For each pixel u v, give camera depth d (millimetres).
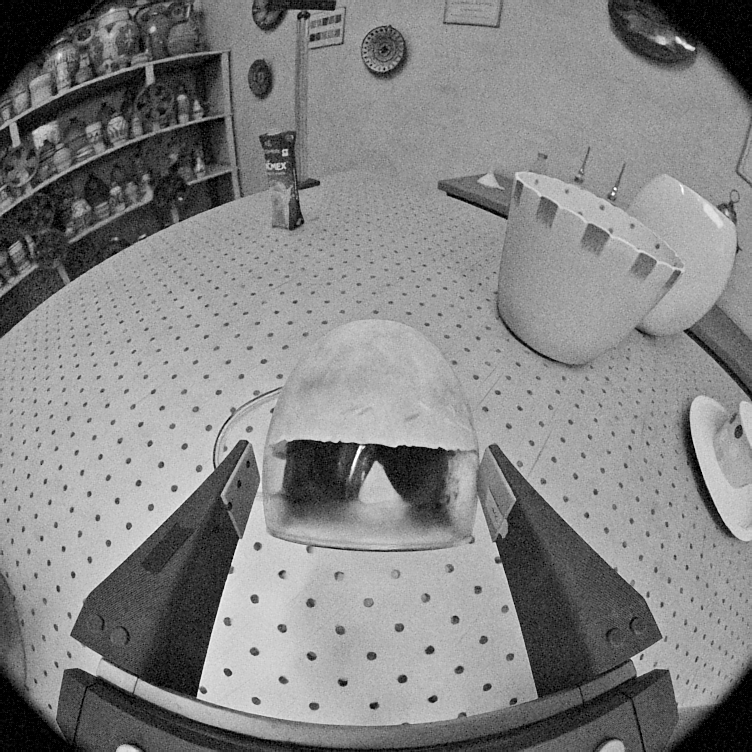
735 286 500
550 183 280
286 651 133
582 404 268
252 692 112
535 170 833
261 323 303
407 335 115
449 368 116
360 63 883
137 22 586
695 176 433
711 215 183
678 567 155
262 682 117
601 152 629
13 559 108
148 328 293
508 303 299
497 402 262
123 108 1055
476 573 172
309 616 150
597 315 222
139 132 1133
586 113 570
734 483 194
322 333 299
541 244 220
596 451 234
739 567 132
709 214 184
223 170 1820
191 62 1096
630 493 207
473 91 753
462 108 829
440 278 380
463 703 115
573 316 237
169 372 255
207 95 1530
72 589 119
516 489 79
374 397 93
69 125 806
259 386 254
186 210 2201
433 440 90
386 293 349
